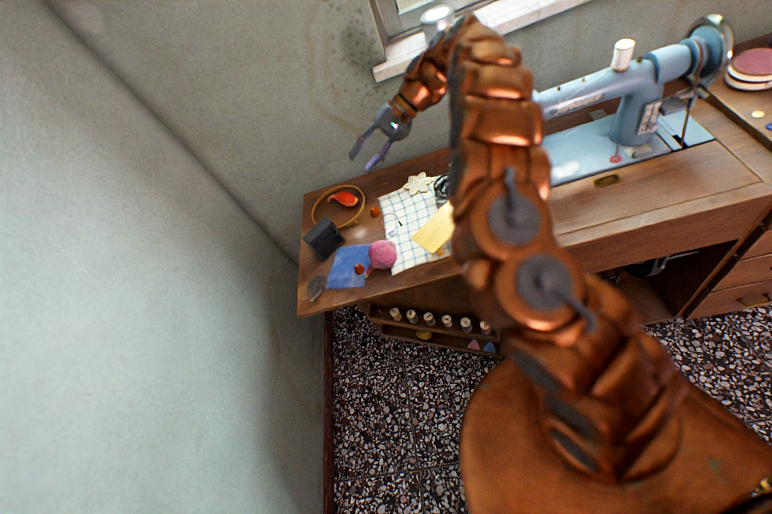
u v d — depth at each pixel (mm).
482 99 422
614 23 904
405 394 1466
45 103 703
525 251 354
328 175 1202
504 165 387
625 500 459
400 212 996
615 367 344
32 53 706
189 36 833
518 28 862
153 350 782
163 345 809
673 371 406
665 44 960
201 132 1029
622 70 736
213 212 1111
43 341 594
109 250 745
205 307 969
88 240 709
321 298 919
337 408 1524
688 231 824
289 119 1024
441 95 732
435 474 1277
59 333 619
